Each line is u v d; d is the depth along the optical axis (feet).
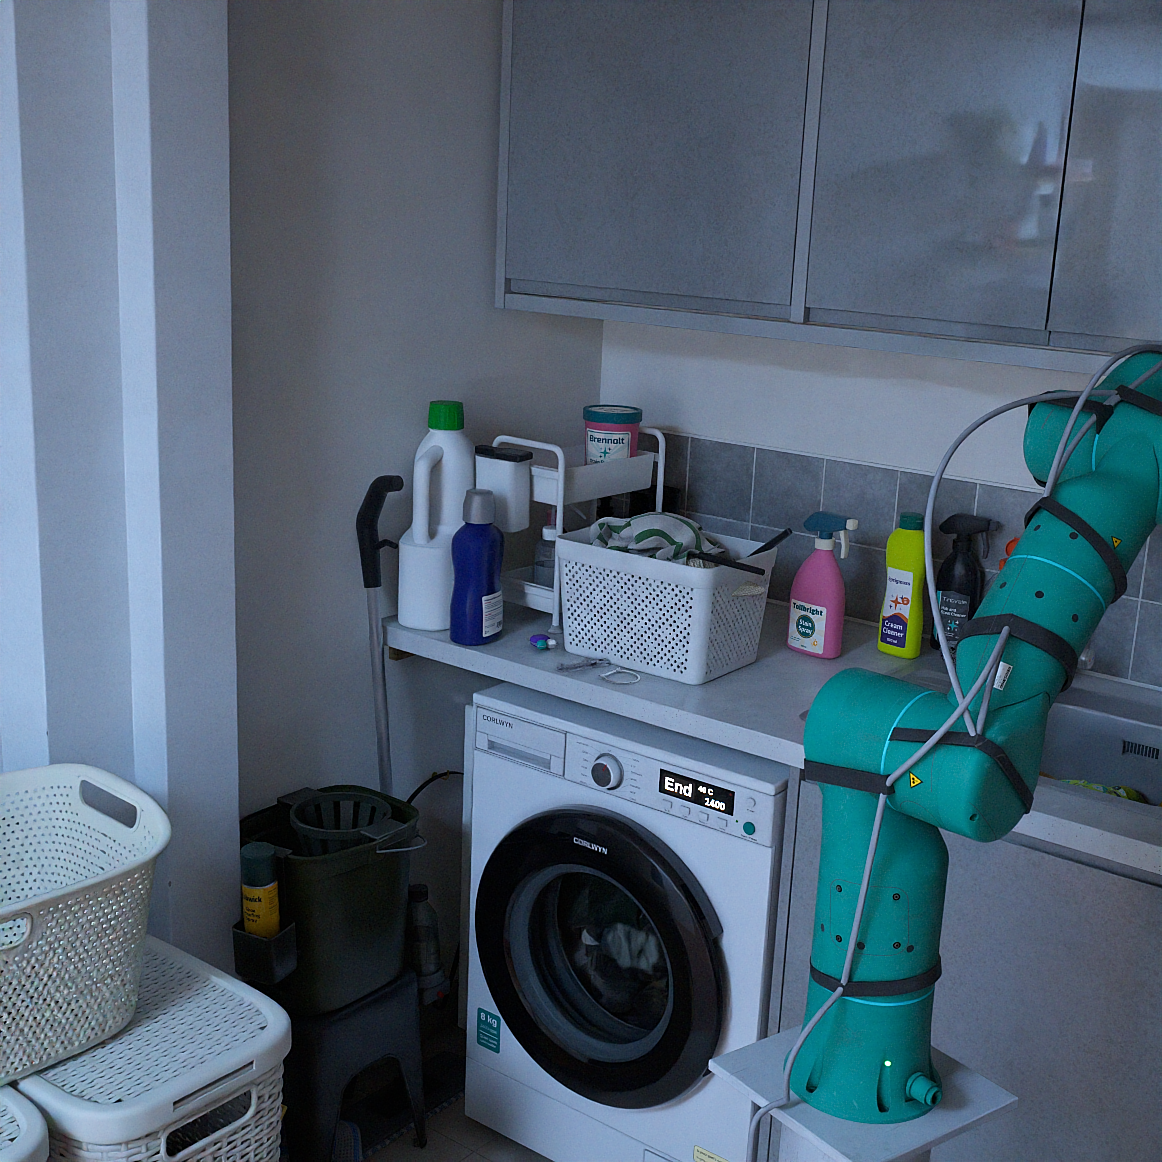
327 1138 8.480
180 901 7.930
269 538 8.411
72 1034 6.305
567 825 8.253
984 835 4.597
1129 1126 6.810
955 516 8.848
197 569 7.610
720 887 7.887
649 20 8.348
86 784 7.640
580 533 8.739
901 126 7.577
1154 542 8.363
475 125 9.064
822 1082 5.045
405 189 8.717
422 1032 10.255
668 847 8.029
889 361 9.161
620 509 10.550
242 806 8.628
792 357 9.556
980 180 7.381
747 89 8.059
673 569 8.086
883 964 4.890
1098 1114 6.892
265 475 8.303
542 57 8.825
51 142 6.827
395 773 9.594
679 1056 8.033
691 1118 8.284
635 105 8.498
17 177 6.754
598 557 8.372
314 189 8.194
